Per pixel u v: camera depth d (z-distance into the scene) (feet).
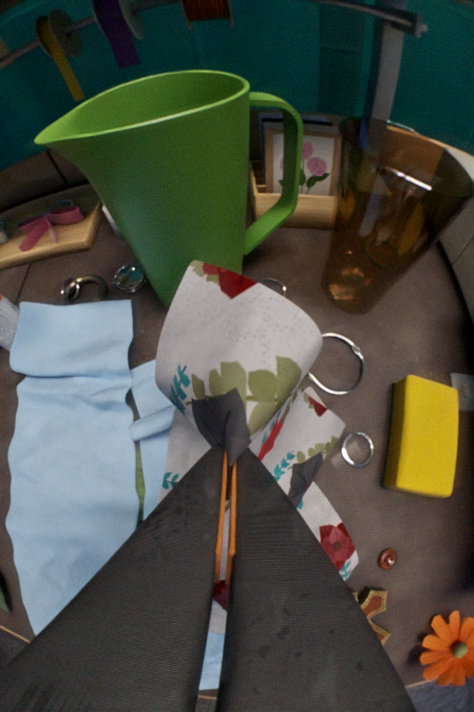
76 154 0.391
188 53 0.898
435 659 0.364
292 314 0.248
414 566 0.558
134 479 0.821
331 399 0.760
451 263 0.700
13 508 0.888
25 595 0.796
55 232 1.215
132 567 0.168
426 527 0.580
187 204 0.476
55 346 0.974
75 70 1.009
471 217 0.503
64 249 1.142
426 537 0.572
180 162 0.379
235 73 1.002
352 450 0.708
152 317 0.970
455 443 0.535
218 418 0.294
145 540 0.191
